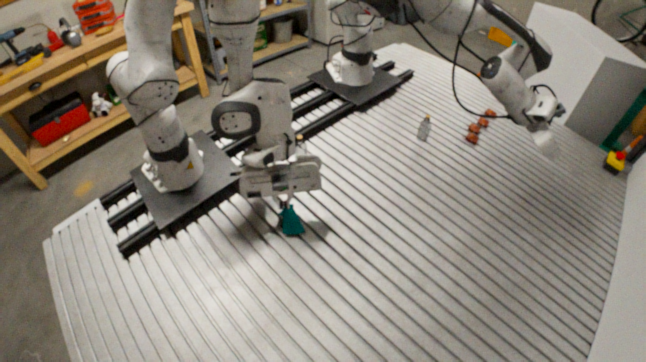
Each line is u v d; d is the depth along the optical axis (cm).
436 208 80.6
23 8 148.7
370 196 83.6
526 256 69.1
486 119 108.5
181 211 76.1
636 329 41.2
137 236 71.4
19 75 134.6
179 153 74.2
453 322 59.6
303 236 75.5
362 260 70.9
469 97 118.1
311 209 80.9
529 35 55.1
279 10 264.2
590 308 57.5
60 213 172.2
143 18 49.8
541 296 61.4
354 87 113.9
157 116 65.8
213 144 93.2
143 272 67.9
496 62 59.1
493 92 62.7
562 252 68.9
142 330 58.2
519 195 83.0
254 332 59.5
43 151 180.9
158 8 50.4
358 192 84.5
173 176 77.8
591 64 92.6
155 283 67.3
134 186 85.3
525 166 91.0
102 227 77.8
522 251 71.2
